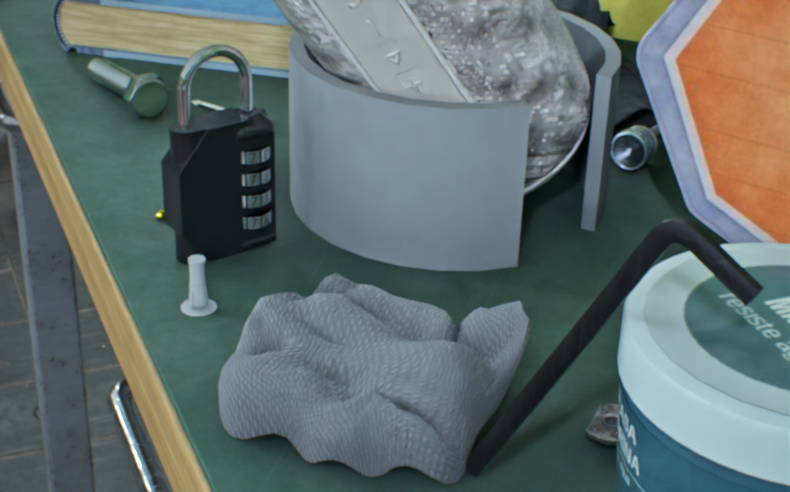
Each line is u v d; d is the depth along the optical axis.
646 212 0.574
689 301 0.359
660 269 0.375
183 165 0.500
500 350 0.426
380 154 0.509
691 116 0.510
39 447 1.832
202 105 0.652
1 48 0.737
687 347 0.340
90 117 0.641
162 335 0.478
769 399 0.321
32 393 1.940
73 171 0.590
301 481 0.410
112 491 1.757
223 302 0.499
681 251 0.545
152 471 0.550
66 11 0.707
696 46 0.498
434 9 0.486
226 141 0.506
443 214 0.514
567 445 0.431
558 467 0.421
